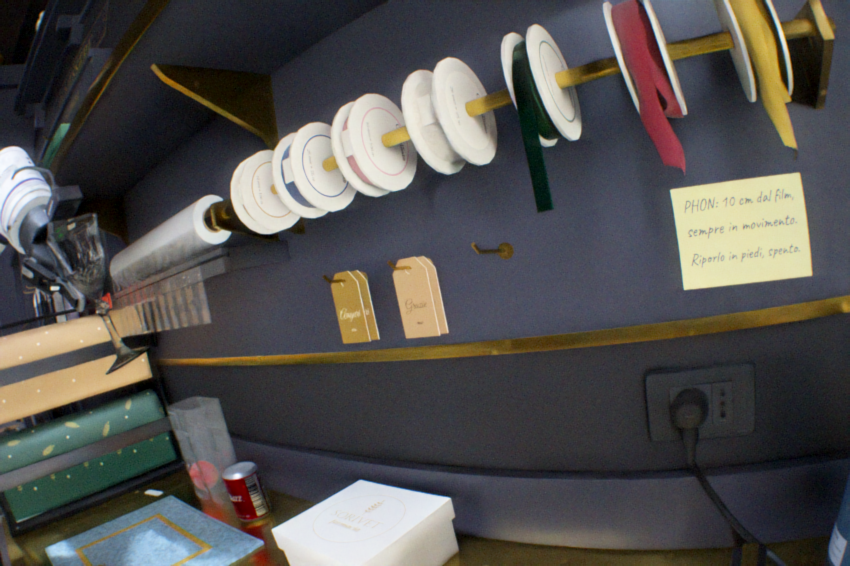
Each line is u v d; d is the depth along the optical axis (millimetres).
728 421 407
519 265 497
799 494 355
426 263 535
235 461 895
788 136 224
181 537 648
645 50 271
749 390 393
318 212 526
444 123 366
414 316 535
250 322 768
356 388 680
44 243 463
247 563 577
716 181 377
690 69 368
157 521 707
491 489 559
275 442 826
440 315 536
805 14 237
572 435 513
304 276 674
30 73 1436
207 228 626
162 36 436
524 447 549
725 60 347
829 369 348
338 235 625
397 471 639
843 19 265
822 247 328
